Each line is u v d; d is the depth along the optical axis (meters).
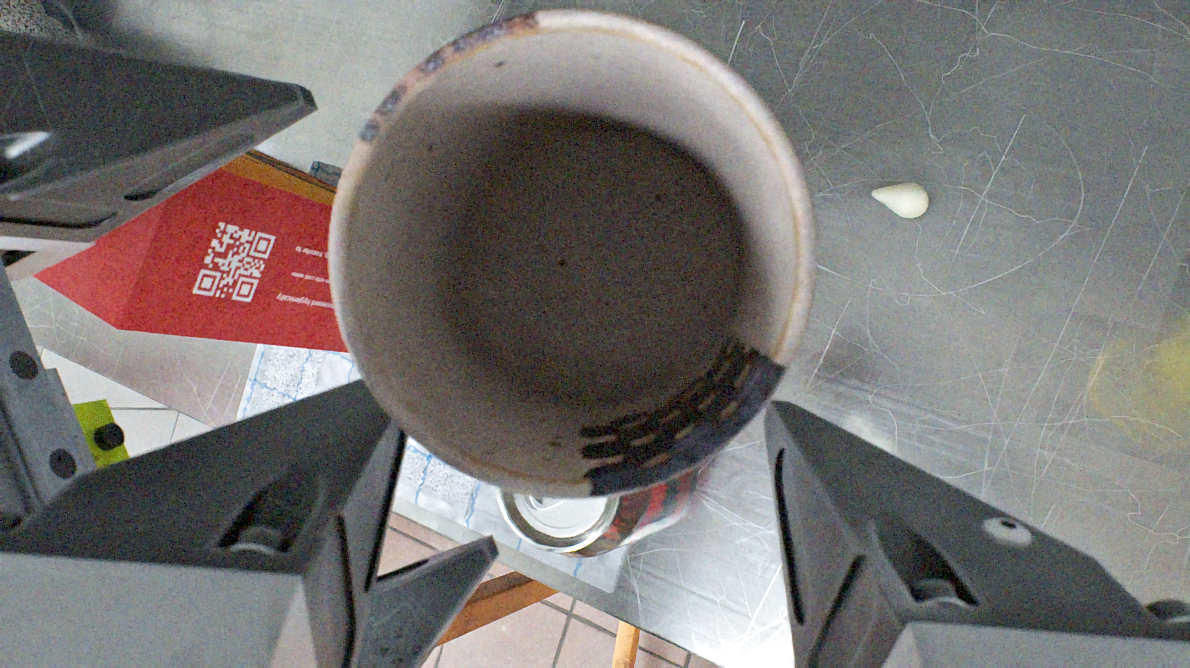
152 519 0.093
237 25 0.571
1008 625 0.091
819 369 0.406
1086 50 0.374
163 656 0.075
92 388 1.256
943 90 0.396
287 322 0.346
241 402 0.536
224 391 0.547
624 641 1.208
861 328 0.400
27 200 0.149
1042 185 0.376
